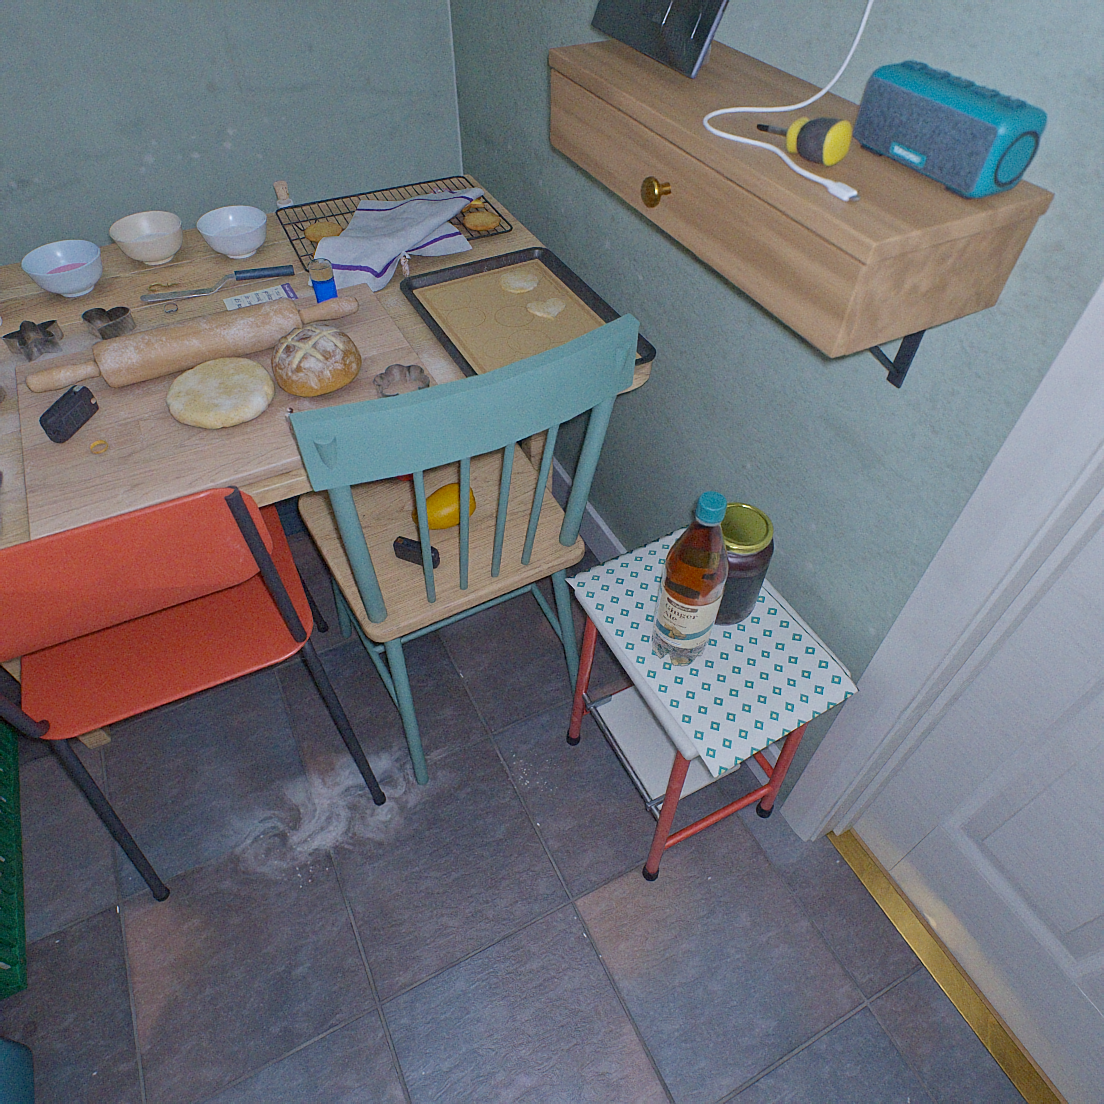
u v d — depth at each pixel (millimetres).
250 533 852
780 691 993
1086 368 623
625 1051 1138
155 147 1462
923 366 788
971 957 1179
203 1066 1123
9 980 1139
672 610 927
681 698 985
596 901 1281
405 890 1291
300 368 928
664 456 1359
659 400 1307
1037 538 736
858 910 1274
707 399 1172
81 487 852
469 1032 1153
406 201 1318
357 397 967
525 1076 1117
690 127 705
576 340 839
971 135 569
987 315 704
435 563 1171
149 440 907
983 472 766
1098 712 843
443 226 1263
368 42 1506
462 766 1444
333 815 1378
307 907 1273
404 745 1472
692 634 949
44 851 1332
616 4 824
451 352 1039
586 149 870
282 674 1580
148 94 1400
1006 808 1014
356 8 1458
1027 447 694
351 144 1621
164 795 1402
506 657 1612
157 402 956
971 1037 1153
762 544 948
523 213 1549
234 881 1300
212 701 1535
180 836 1351
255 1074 1117
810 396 959
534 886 1297
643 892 1292
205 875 1306
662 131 731
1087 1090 1047
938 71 608
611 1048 1141
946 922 1206
